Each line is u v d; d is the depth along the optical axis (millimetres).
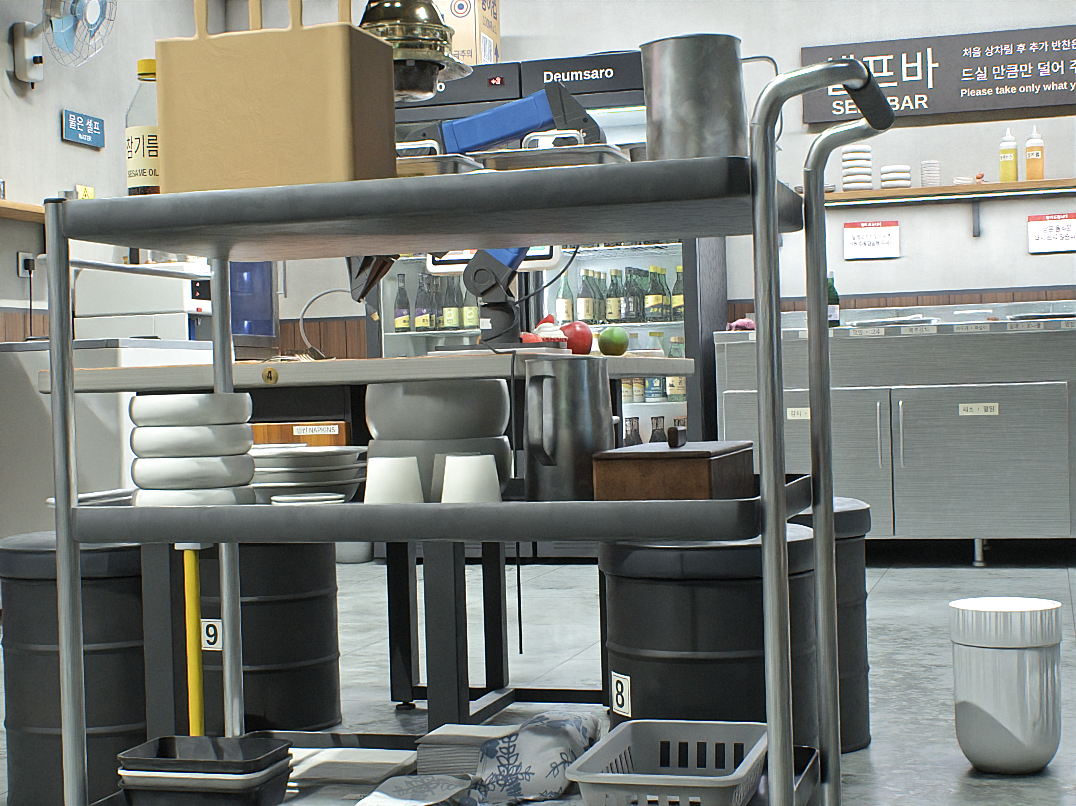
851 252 6830
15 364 5374
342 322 7454
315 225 1819
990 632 2880
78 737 1900
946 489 6015
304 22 7477
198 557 2620
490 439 2048
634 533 1697
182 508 1834
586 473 2036
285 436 2545
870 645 4351
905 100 6744
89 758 2806
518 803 1921
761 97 1674
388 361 2487
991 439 5969
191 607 2609
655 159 1832
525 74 6529
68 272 1900
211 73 1867
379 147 1902
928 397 6026
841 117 6815
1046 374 5937
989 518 5976
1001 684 2878
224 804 1878
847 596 3119
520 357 2434
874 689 3737
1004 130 6670
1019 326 5947
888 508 6071
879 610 4997
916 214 6769
